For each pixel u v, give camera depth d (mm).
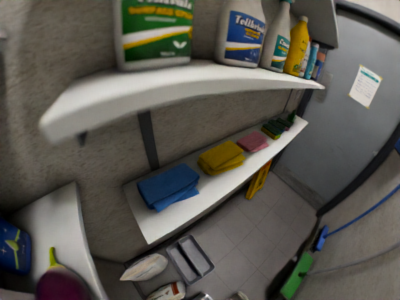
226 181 409
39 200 182
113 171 323
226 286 786
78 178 258
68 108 57
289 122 752
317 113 993
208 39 257
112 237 496
